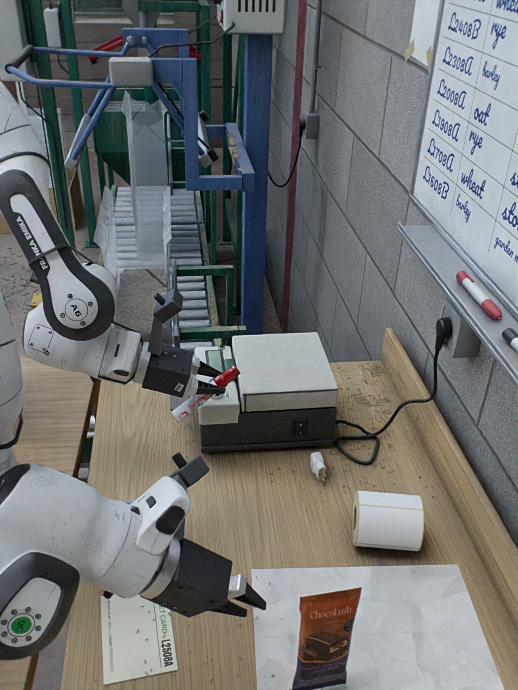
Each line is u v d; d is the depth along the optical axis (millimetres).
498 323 902
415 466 1248
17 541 614
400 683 887
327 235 2238
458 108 1071
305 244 2623
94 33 5369
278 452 1270
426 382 1394
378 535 1032
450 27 1087
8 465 705
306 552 1069
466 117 1043
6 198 909
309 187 2497
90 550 643
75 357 1029
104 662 900
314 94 2259
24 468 640
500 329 889
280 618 965
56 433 1310
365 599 997
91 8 5282
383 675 896
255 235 2378
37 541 619
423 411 1288
